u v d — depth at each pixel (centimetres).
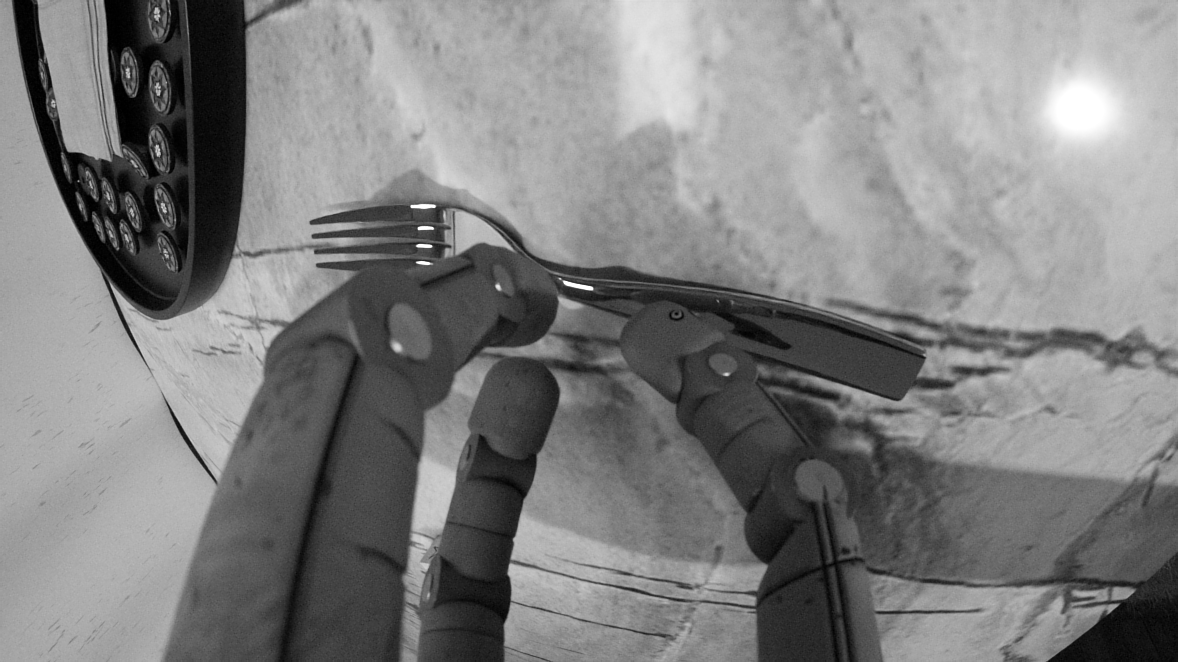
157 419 38.7
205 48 12.0
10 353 22.7
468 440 11.7
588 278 13.3
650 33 10.2
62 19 12.8
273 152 15.9
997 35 7.1
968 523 14.2
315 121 14.5
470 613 8.5
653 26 10.1
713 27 9.6
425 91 12.8
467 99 12.5
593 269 14.2
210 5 11.3
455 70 12.2
